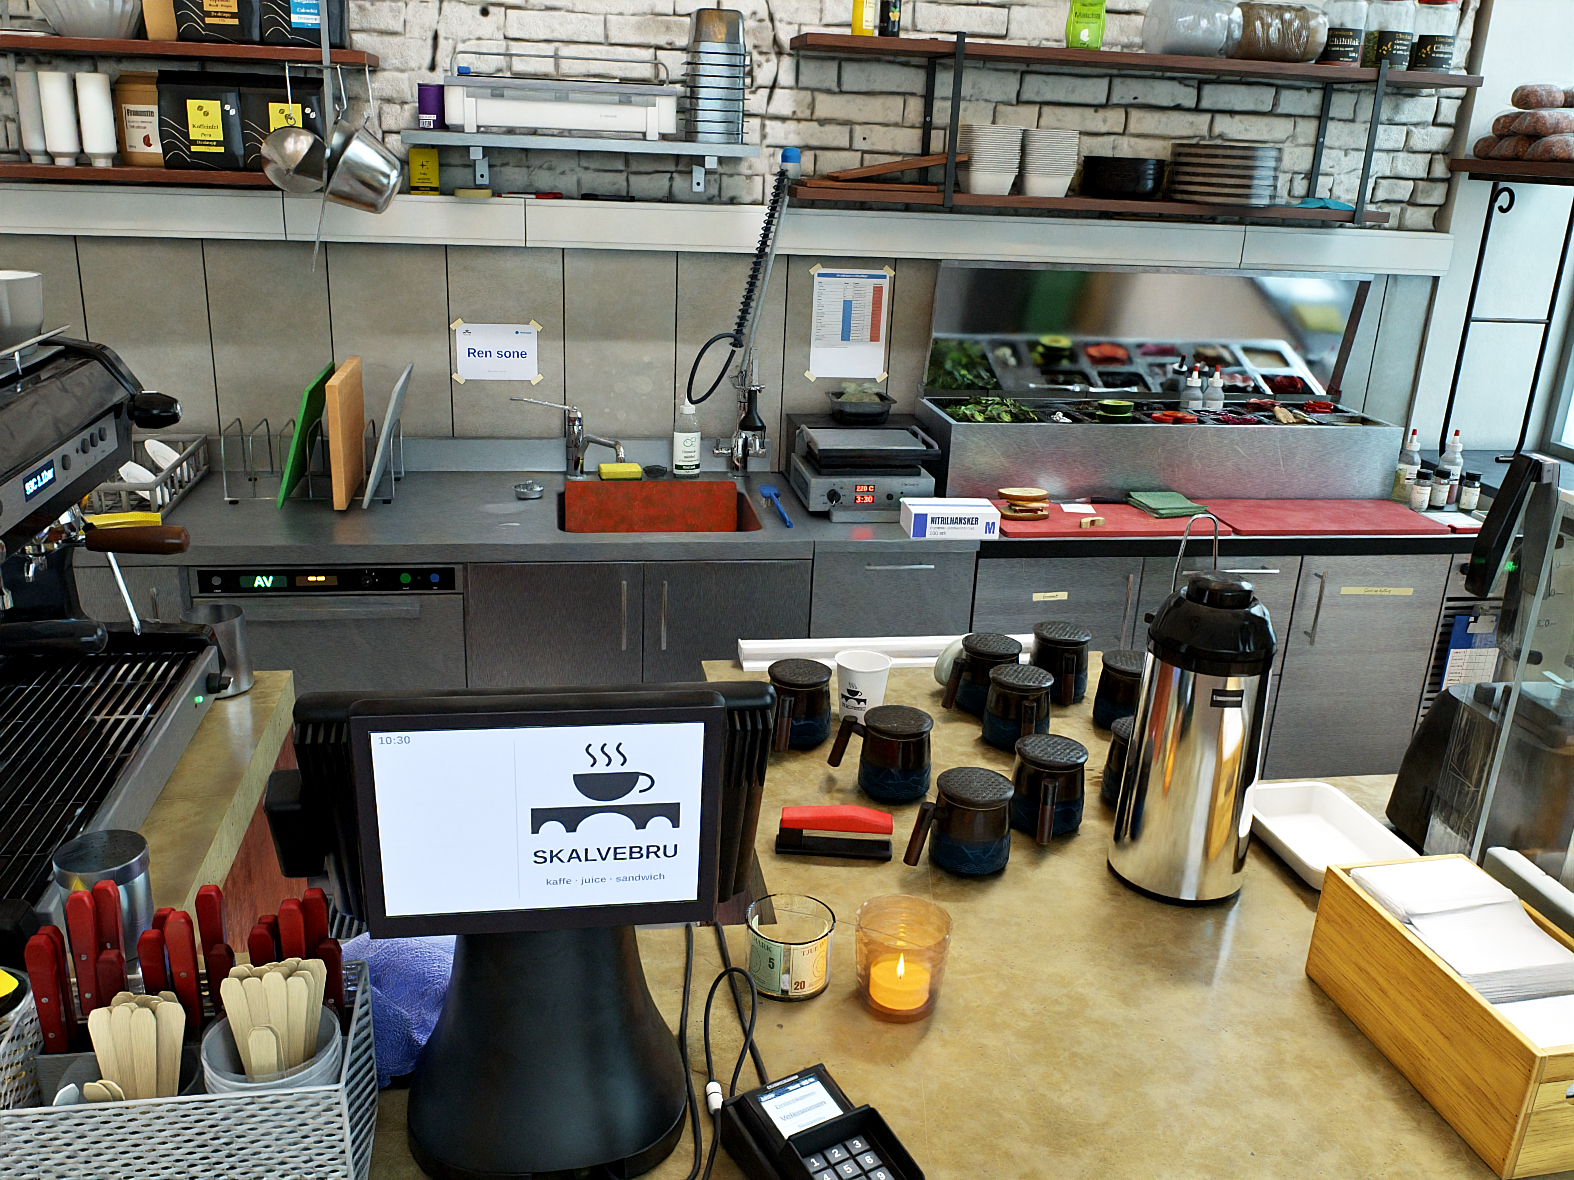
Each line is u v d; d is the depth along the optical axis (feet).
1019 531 10.423
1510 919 3.955
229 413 11.237
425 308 11.223
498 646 9.998
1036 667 5.925
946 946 4.410
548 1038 3.276
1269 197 11.221
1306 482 11.804
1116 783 5.324
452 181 10.949
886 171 10.771
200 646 5.654
